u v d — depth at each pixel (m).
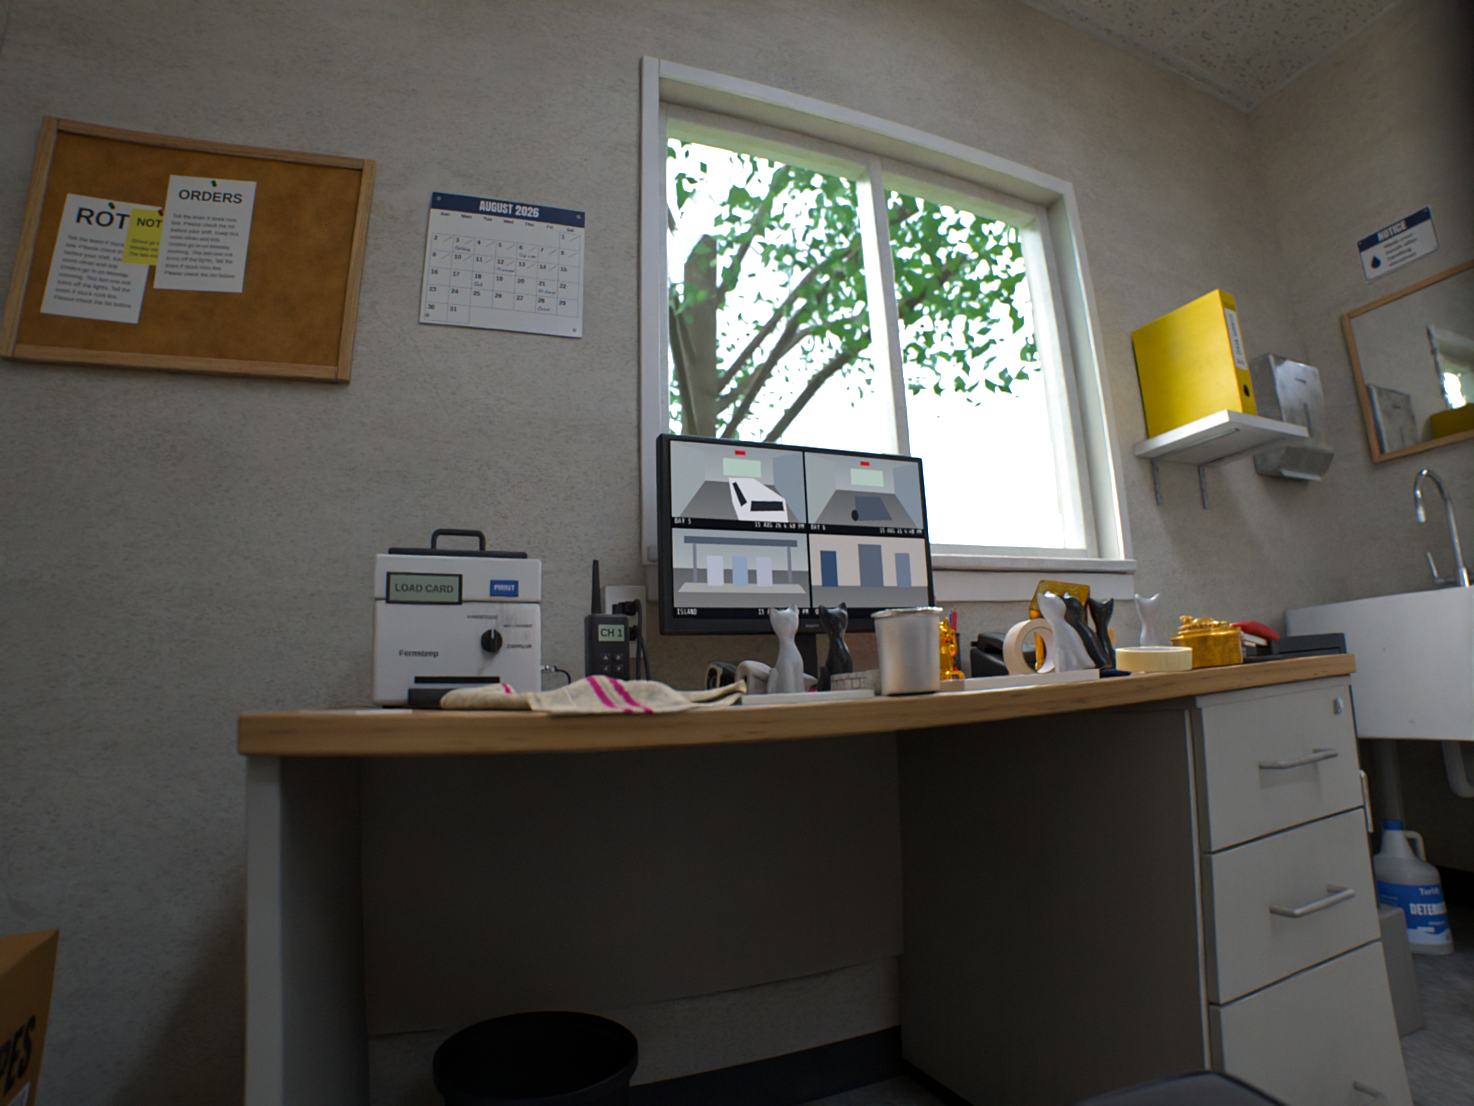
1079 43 2.258
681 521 1.247
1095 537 1.924
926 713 0.703
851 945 1.367
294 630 1.154
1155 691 0.824
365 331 1.280
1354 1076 0.866
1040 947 1.074
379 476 1.248
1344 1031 0.875
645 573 1.391
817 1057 1.329
